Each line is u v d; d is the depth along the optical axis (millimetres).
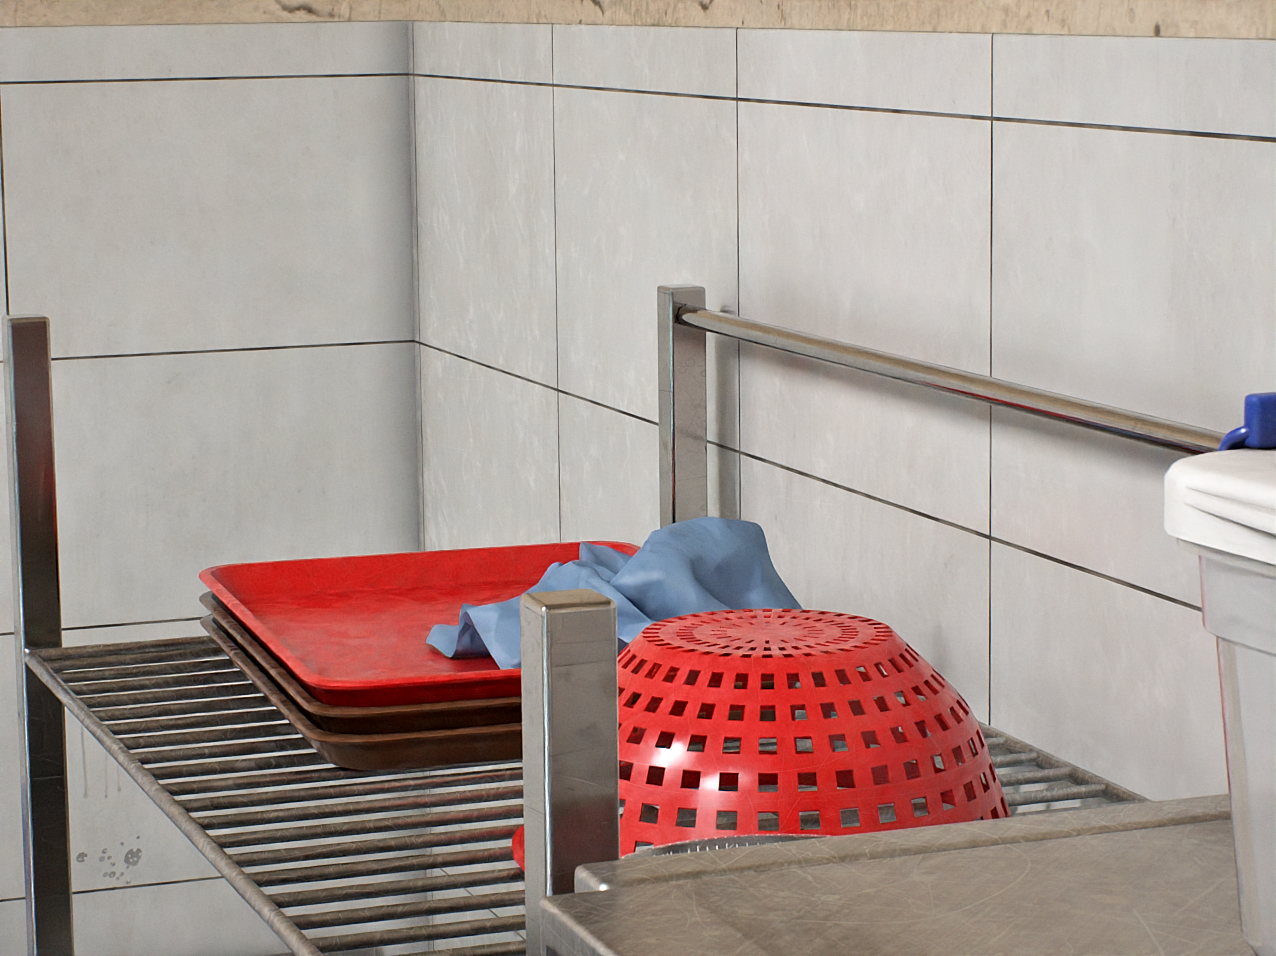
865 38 2091
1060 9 1850
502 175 2812
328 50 3033
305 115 3033
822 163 2168
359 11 3042
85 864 3058
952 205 1987
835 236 2155
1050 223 1869
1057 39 1847
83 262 2980
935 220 2011
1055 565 1890
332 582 2175
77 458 3003
